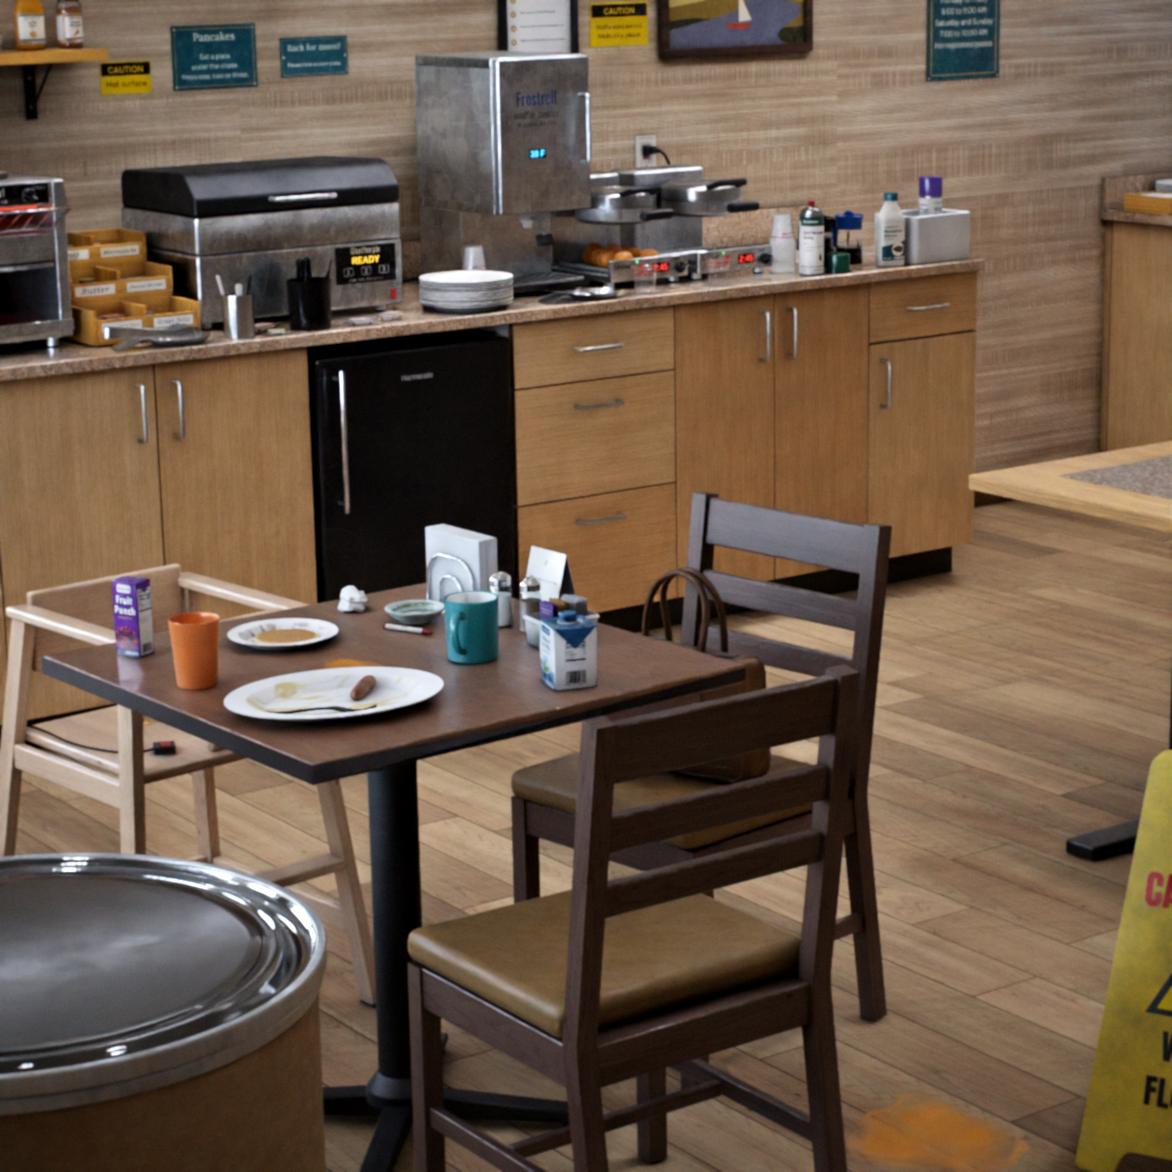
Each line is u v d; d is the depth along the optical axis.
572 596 4.249
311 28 7.165
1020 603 7.580
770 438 7.370
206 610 6.469
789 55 8.090
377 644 4.262
